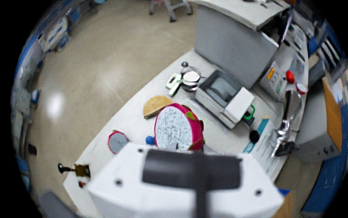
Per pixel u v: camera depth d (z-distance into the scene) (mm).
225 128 561
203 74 653
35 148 1099
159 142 231
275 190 67
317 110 720
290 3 2457
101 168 503
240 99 478
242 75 577
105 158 520
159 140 231
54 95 1523
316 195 641
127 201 59
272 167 494
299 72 675
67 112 1400
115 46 1761
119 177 78
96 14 2550
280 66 695
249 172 96
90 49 1813
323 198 398
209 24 474
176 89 619
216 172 79
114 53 1702
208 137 553
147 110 562
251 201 62
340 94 1606
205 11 422
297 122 563
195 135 180
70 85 1558
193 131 178
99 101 1438
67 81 1596
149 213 51
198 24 515
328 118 514
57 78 1662
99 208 61
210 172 79
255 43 387
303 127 932
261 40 355
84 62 1703
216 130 562
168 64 1583
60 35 1801
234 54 516
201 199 55
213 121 571
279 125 446
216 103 487
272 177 477
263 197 63
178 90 624
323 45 1391
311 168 1061
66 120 1359
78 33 2208
